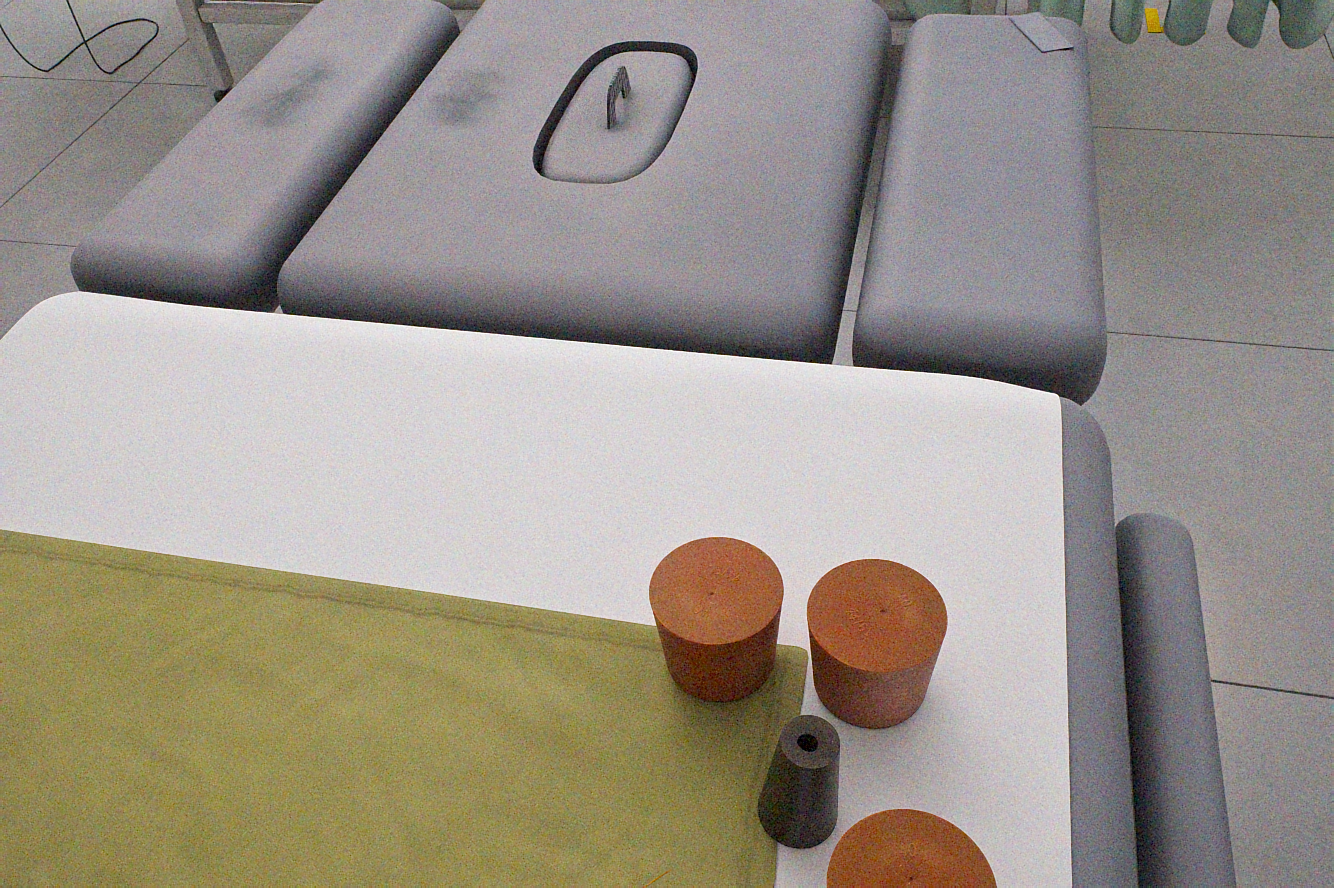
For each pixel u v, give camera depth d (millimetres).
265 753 437
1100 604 467
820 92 776
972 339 593
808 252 648
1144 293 1685
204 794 426
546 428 556
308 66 865
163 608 492
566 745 430
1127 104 2072
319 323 639
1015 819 396
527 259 661
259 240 711
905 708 417
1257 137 1961
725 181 705
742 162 719
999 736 419
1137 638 539
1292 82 2083
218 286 691
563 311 642
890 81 2200
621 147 747
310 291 676
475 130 774
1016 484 507
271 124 803
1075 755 414
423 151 760
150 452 566
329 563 505
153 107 2360
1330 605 1272
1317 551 1326
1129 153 1956
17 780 437
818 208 678
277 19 2186
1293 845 1083
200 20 2227
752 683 432
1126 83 2126
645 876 391
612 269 648
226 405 587
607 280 642
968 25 830
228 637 478
